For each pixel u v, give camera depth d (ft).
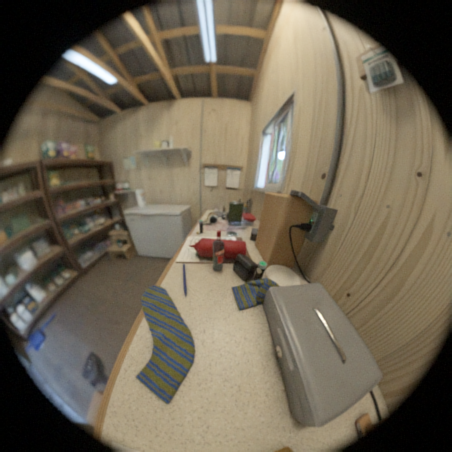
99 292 2.919
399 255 0.314
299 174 1.382
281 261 1.275
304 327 0.465
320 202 0.977
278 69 1.238
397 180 0.296
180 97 3.540
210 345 0.560
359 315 0.498
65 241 2.460
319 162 0.996
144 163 4.881
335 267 0.825
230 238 1.950
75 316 1.757
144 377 0.307
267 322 0.716
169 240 4.871
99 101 1.925
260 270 0.980
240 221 2.584
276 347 0.494
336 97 0.515
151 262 5.064
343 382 0.170
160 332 0.556
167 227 4.560
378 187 0.441
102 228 4.468
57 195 2.337
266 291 0.820
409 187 0.226
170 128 4.205
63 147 1.646
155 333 0.541
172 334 0.571
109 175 4.883
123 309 2.710
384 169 0.369
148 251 5.139
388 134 0.252
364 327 0.424
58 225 2.128
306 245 1.261
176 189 5.685
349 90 0.352
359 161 0.550
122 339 1.921
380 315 0.344
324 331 0.422
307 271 1.198
